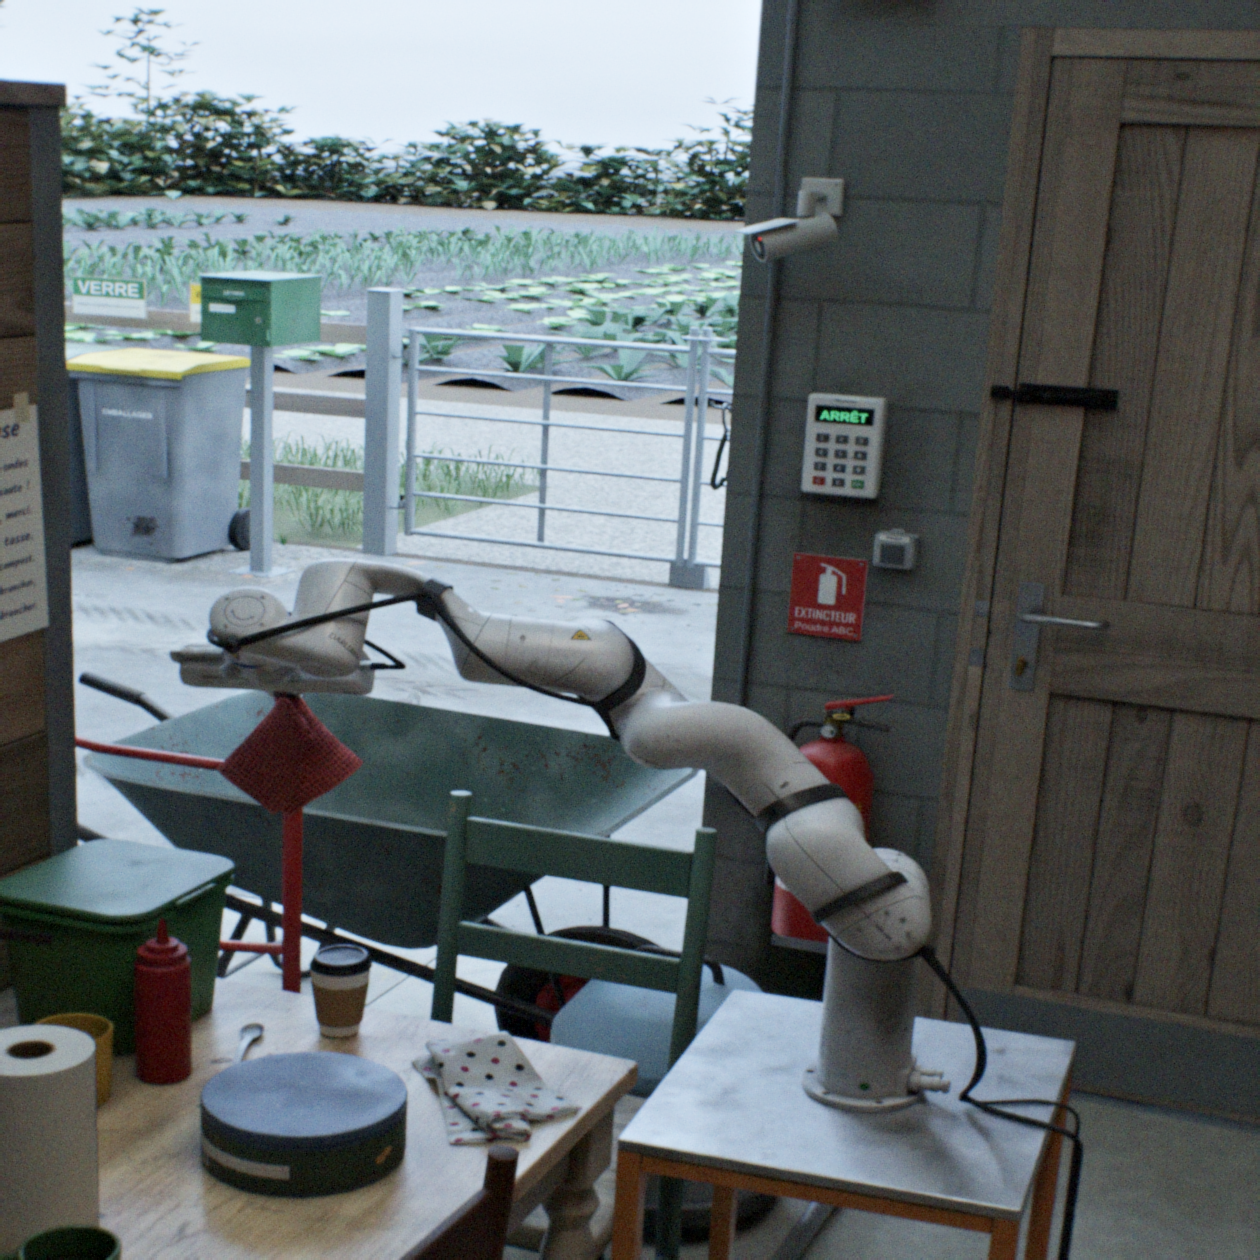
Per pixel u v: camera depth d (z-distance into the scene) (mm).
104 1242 1735
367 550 8378
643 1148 2119
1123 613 3478
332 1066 2090
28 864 2423
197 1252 1858
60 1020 2151
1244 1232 3272
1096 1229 3265
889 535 3554
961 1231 3243
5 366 2234
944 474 3532
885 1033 2194
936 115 3382
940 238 3431
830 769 3591
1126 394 3395
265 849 3453
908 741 3682
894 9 3363
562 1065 2265
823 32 3414
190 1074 2209
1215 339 3322
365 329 8224
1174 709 3502
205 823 3464
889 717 3683
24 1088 1762
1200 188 3271
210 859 2353
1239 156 3237
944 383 3492
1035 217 3380
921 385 3507
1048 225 3358
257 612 2090
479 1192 1779
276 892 3541
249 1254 1858
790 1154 2104
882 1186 2048
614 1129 2668
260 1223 1912
